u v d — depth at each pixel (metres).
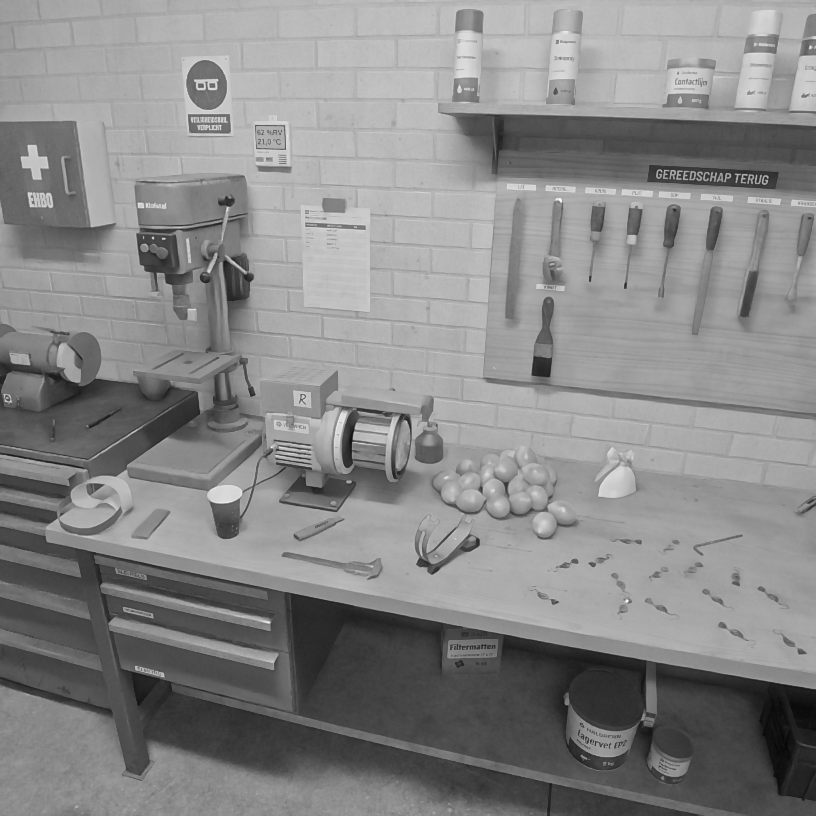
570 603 1.317
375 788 1.878
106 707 2.031
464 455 1.937
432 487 1.752
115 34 1.787
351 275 1.875
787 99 1.451
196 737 2.022
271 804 1.819
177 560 1.437
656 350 1.719
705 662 1.192
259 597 1.443
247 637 1.549
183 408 2.090
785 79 1.437
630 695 1.758
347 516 1.606
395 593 1.335
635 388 1.771
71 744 1.974
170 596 1.539
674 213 1.548
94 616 1.653
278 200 1.850
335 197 1.806
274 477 1.780
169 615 1.591
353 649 2.159
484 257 1.764
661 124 1.537
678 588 1.368
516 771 1.760
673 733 1.734
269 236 1.898
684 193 1.562
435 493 1.723
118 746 1.976
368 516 1.608
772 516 1.648
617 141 1.576
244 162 1.833
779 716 1.743
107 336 2.177
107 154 1.925
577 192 1.625
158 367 1.722
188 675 1.659
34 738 1.986
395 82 1.654
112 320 2.148
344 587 1.349
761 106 1.338
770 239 1.551
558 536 1.545
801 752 1.588
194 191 1.550
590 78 1.539
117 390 2.145
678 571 1.423
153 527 1.520
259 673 1.586
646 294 1.673
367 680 2.033
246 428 1.980
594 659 2.163
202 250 1.630
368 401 1.524
